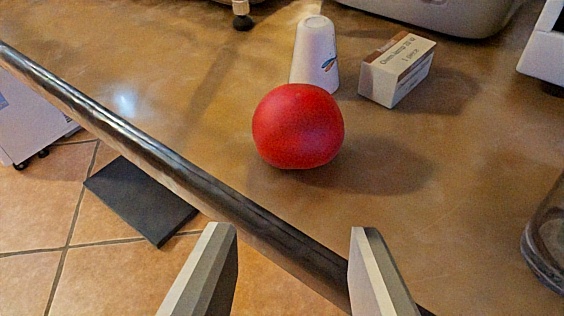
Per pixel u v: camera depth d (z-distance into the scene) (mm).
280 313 900
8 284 970
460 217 234
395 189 251
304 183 258
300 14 433
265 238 237
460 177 256
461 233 226
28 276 985
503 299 197
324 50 296
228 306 103
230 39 398
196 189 264
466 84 330
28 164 1280
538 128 288
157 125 305
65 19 451
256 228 239
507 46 372
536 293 198
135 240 1057
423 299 199
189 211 1083
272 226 235
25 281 975
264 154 246
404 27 405
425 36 390
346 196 249
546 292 198
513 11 387
